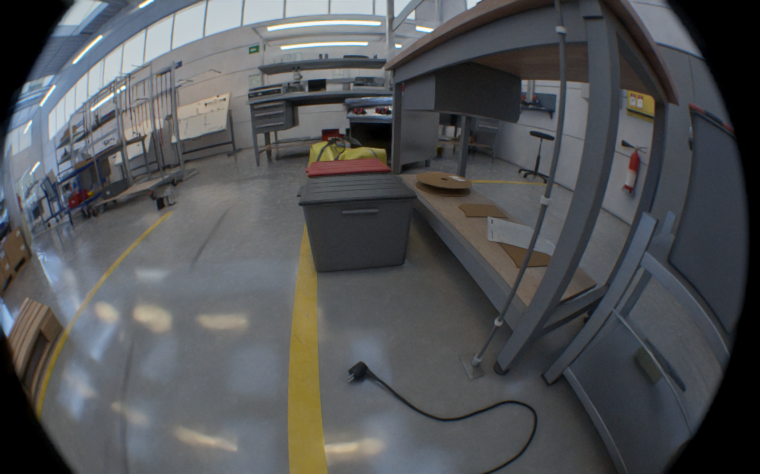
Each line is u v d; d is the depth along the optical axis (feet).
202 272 2.840
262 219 4.353
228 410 1.307
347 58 8.529
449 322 2.217
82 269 2.436
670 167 1.969
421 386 1.629
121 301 2.050
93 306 1.767
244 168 8.952
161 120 11.159
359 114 6.989
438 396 1.536
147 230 4.051
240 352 1.832
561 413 1.133
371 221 2.661
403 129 6.447
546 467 0.770
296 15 11.324
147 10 5.908
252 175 7.667
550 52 1.281
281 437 1.205
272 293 2.577
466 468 0.975
